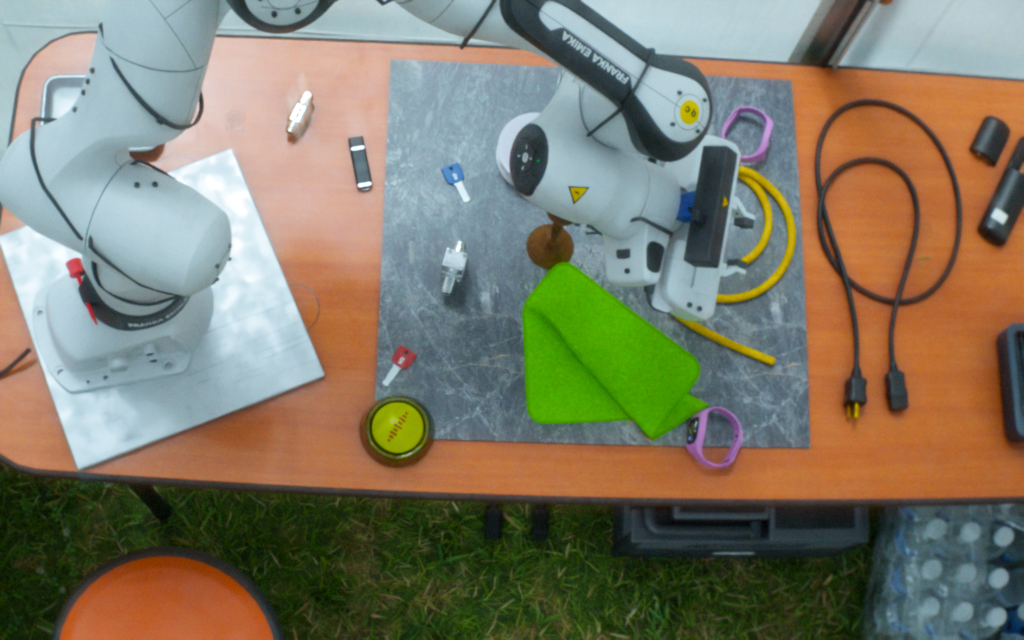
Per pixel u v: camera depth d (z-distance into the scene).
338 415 1.766
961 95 1.918
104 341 1.700
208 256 1.441
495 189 1.865
